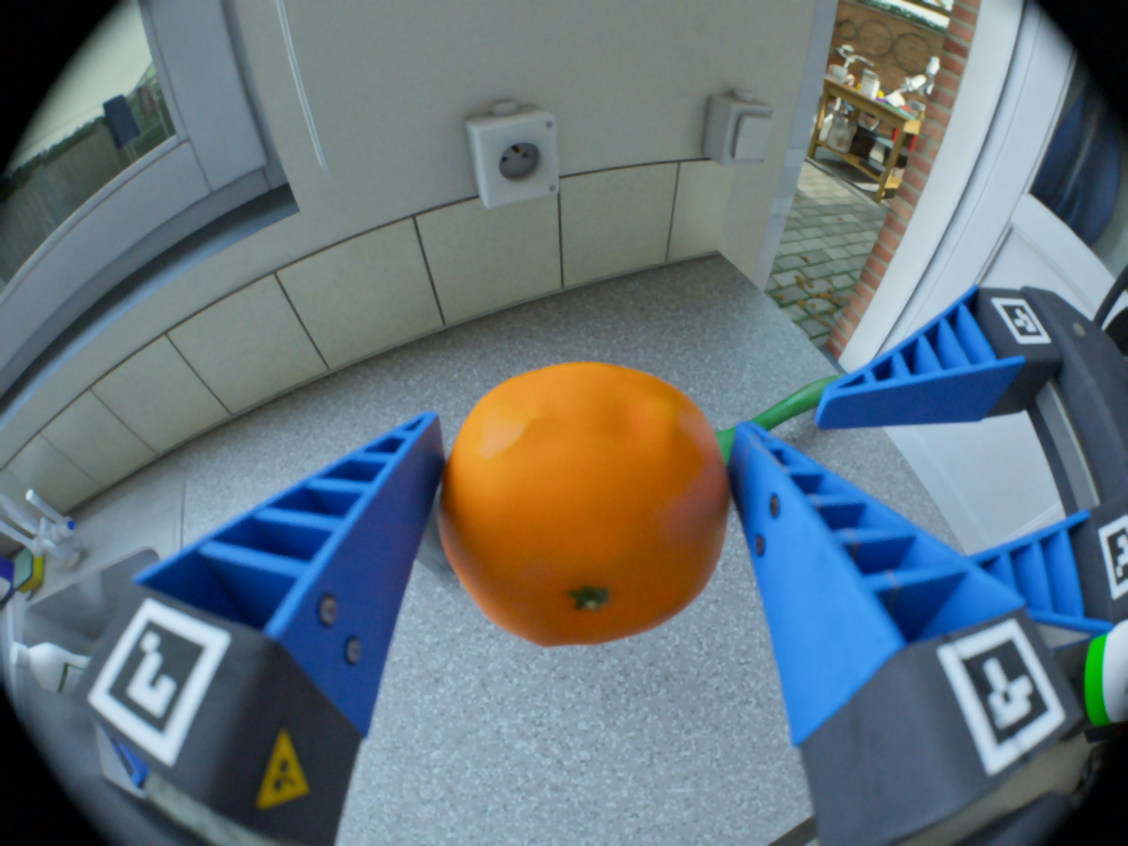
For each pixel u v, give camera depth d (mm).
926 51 2848
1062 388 75
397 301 438
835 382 96
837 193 2691
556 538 77
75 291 250
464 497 82
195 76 196
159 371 328
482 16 240
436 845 212
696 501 79
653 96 360
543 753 261
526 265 476
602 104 352
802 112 421
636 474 75
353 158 300
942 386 87
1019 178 553
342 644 51
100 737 271
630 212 471
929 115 773
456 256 427
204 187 293
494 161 316
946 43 549
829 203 2563
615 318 500
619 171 419
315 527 56
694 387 443
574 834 223
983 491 1022
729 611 319
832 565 53
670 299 520
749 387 443
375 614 62
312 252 350
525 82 308
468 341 484
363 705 53
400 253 394
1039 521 789
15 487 238
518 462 76
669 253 548
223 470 392
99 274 275
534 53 286
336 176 305
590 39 289
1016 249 671
